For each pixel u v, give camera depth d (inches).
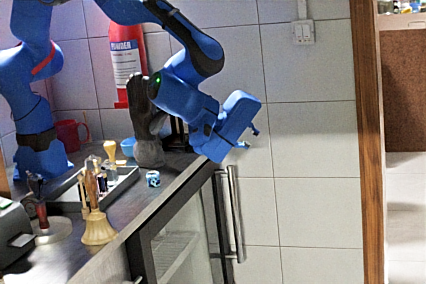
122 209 61.28
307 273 84.78
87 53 85.79
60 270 49.89
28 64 69.65
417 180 153.78
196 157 74.58
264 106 79.89
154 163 72.15
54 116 89.89
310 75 76.84
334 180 79.74
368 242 80.36
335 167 79.20
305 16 74.39
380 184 77.68
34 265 51.22
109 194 62.86
